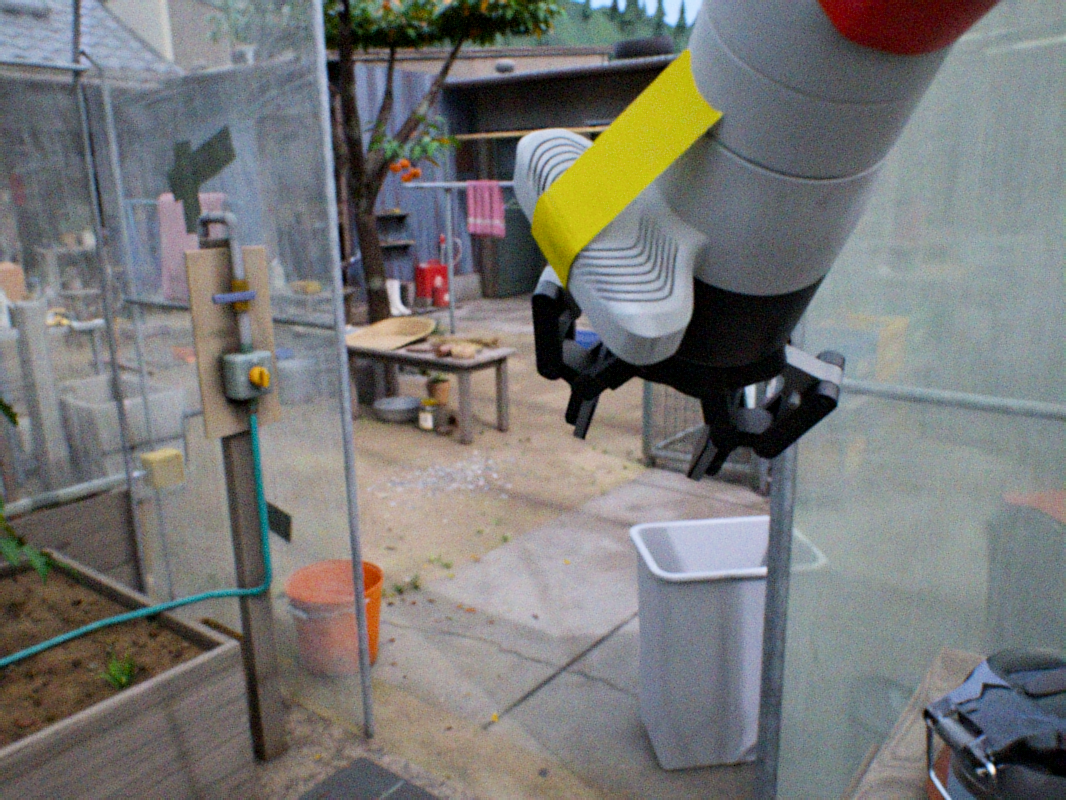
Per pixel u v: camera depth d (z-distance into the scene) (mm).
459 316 9020
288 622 2703
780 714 1419
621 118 267
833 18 209
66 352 7282
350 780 1977
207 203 6940
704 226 275
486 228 6255
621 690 2318
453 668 2433
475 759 2047
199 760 1760
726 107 245
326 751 2082
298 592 2469
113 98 10357
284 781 1979
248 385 1779
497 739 2119
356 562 2009
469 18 5936
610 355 395
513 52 10243
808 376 362
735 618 1897
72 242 8670
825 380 361
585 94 9024
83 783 1568
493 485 3916
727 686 1947
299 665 2459
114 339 2442
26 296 4095
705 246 279
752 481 3816
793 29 218
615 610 2754
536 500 3723
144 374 2642
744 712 1974
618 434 4690
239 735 1830
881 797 727
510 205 10434
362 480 4005
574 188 274
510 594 2870
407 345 4803
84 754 1562
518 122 9605
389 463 4247
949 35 214
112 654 1835
